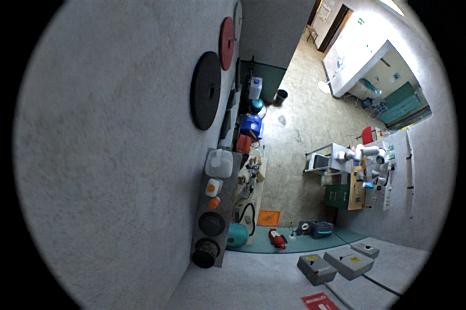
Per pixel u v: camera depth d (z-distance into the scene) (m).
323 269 0.535
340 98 2.767
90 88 0.095
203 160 0.844
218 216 0.786
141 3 0.099
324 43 2.922
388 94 1.900
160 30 0.188
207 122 0.675
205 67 0.477
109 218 0.145
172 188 0.437
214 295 0.422
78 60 0.057
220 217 0.785
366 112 2.708
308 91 2.758
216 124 1.072
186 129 0.497
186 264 0.626
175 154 0.435
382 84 1.785
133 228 0.213
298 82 2.822
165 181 0.381
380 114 2.363
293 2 0.670
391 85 1.591
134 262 0.184
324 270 0.520
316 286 0.443
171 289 0.354
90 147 0.115
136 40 0.143
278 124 2.503
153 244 0.291
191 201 0.687
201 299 0.369
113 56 0.113
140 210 0.249
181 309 0.259
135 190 0.234
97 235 0.106
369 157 1.449
